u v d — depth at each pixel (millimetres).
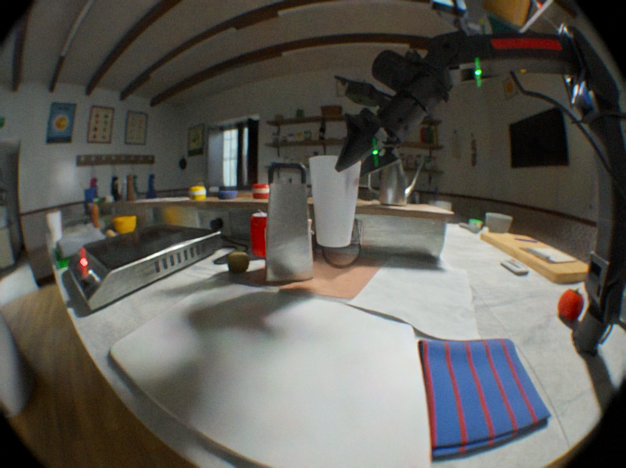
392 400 120
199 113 3270
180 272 389
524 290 244
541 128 818
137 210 849
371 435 90
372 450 76
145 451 301
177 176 3718
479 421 68
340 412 116
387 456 68
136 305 246
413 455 63
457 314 237
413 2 749
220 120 3159
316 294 334
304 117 2522
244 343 198
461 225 873
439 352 165
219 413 107
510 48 84
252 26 1402
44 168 1038
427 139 2115
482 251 508
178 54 1474
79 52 624
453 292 299
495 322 193
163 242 386
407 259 480
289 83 2665
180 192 3785
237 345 194
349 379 151
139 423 438
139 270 284
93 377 541
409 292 320
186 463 336
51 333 600
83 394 382
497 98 1480
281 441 89
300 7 1039
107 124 1929
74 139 1431
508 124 1412
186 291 316
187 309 248
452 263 437
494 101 1570
